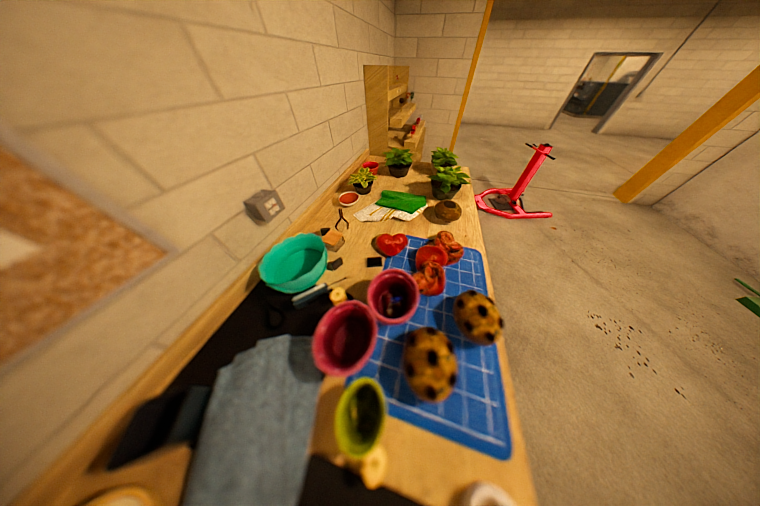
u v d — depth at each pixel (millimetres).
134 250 345
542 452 728
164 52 346
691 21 3104
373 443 331
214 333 502
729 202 1548
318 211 930
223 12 422
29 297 256
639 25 3259
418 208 920
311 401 399
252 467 325
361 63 1132
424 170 1322
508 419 391
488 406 406
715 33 3125
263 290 600
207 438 353
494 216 1879
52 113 256
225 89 454
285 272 650
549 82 4051
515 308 1163
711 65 3359
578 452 730
